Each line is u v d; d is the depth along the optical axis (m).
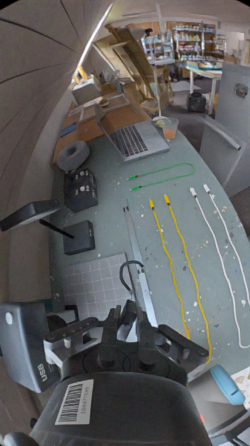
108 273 0.356
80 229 0.403
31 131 0.444
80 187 0.419
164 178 0.437
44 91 0.389
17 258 0.399
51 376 0.091
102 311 0.323
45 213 0.236
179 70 2.205
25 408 0.100
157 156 0.481
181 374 0.052
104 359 0.059
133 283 0.347
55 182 0.577
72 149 0.579
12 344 0.091
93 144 0.612
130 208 0.427
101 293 0.341
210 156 0.799
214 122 0.578
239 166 0.641
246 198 1.081
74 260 0.412
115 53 1.060
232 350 0.212
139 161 0.491
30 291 0.406
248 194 1.088
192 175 0.417
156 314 0.304
